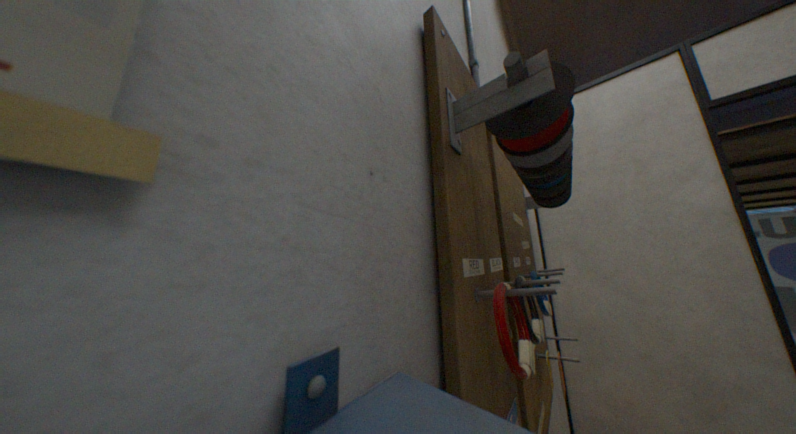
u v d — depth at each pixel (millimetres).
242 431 88
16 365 55
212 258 89
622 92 1009
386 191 185
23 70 59
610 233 973
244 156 103
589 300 990
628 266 921
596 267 989
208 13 100
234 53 107
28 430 55
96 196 69
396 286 177
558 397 841
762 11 774
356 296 144
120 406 66
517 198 615
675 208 855
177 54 89
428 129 270
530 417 366
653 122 928
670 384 807
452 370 199
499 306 205
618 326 917
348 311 137
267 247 105
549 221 1137
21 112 58
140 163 73
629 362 883
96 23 70
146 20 84
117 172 69
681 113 877
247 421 90
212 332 85
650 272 877
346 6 180
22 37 60
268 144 113
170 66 87
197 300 83
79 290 64
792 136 857
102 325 66
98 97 69
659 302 851
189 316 81
